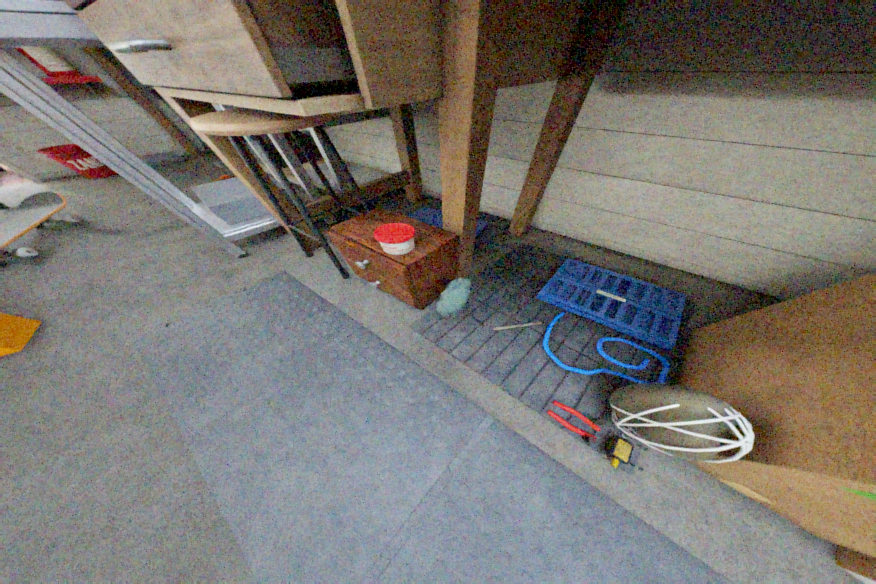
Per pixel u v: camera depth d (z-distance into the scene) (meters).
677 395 0.365
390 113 0.932
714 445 0.331
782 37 0.432
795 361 0.387
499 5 0.273
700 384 0.511
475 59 0.297
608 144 0.701
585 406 0.538
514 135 0.834
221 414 0.541
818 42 0.417
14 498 0.446
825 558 0.374
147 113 1.820
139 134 1.855
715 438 0.317
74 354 0.668
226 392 0.577
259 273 0.906
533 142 0.816
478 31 0.275
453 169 0.452
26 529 0.416
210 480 0.457
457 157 0.426
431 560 0.378
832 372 0.335
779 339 0.439
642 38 0.521
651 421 0.380
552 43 0.457
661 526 0.403
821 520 0.345
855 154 0.484
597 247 0.982
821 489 0.292
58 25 0.447
